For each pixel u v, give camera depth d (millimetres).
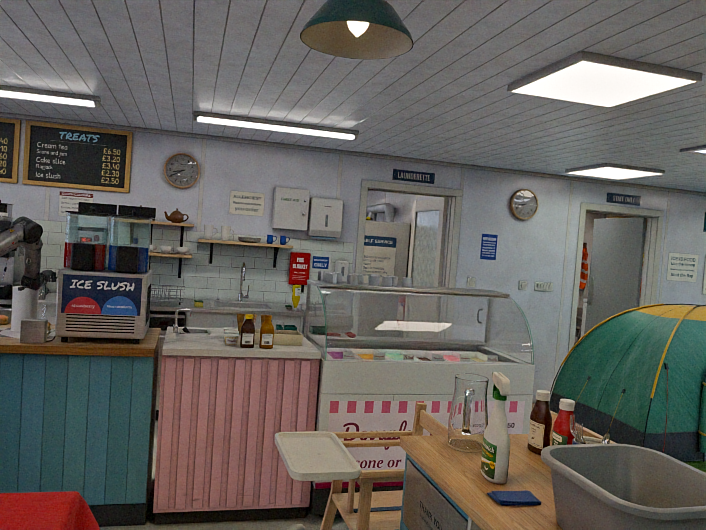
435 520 1628
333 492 2284
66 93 3902
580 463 1407
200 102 3930
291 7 2191
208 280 5305
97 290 2988
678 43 2250
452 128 4179
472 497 1446
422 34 2372
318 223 5401
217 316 4770
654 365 4246
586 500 1211
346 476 1915
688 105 3106
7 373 2862
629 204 6375
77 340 3059
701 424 4163
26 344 2865
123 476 3024
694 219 6607
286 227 5330
